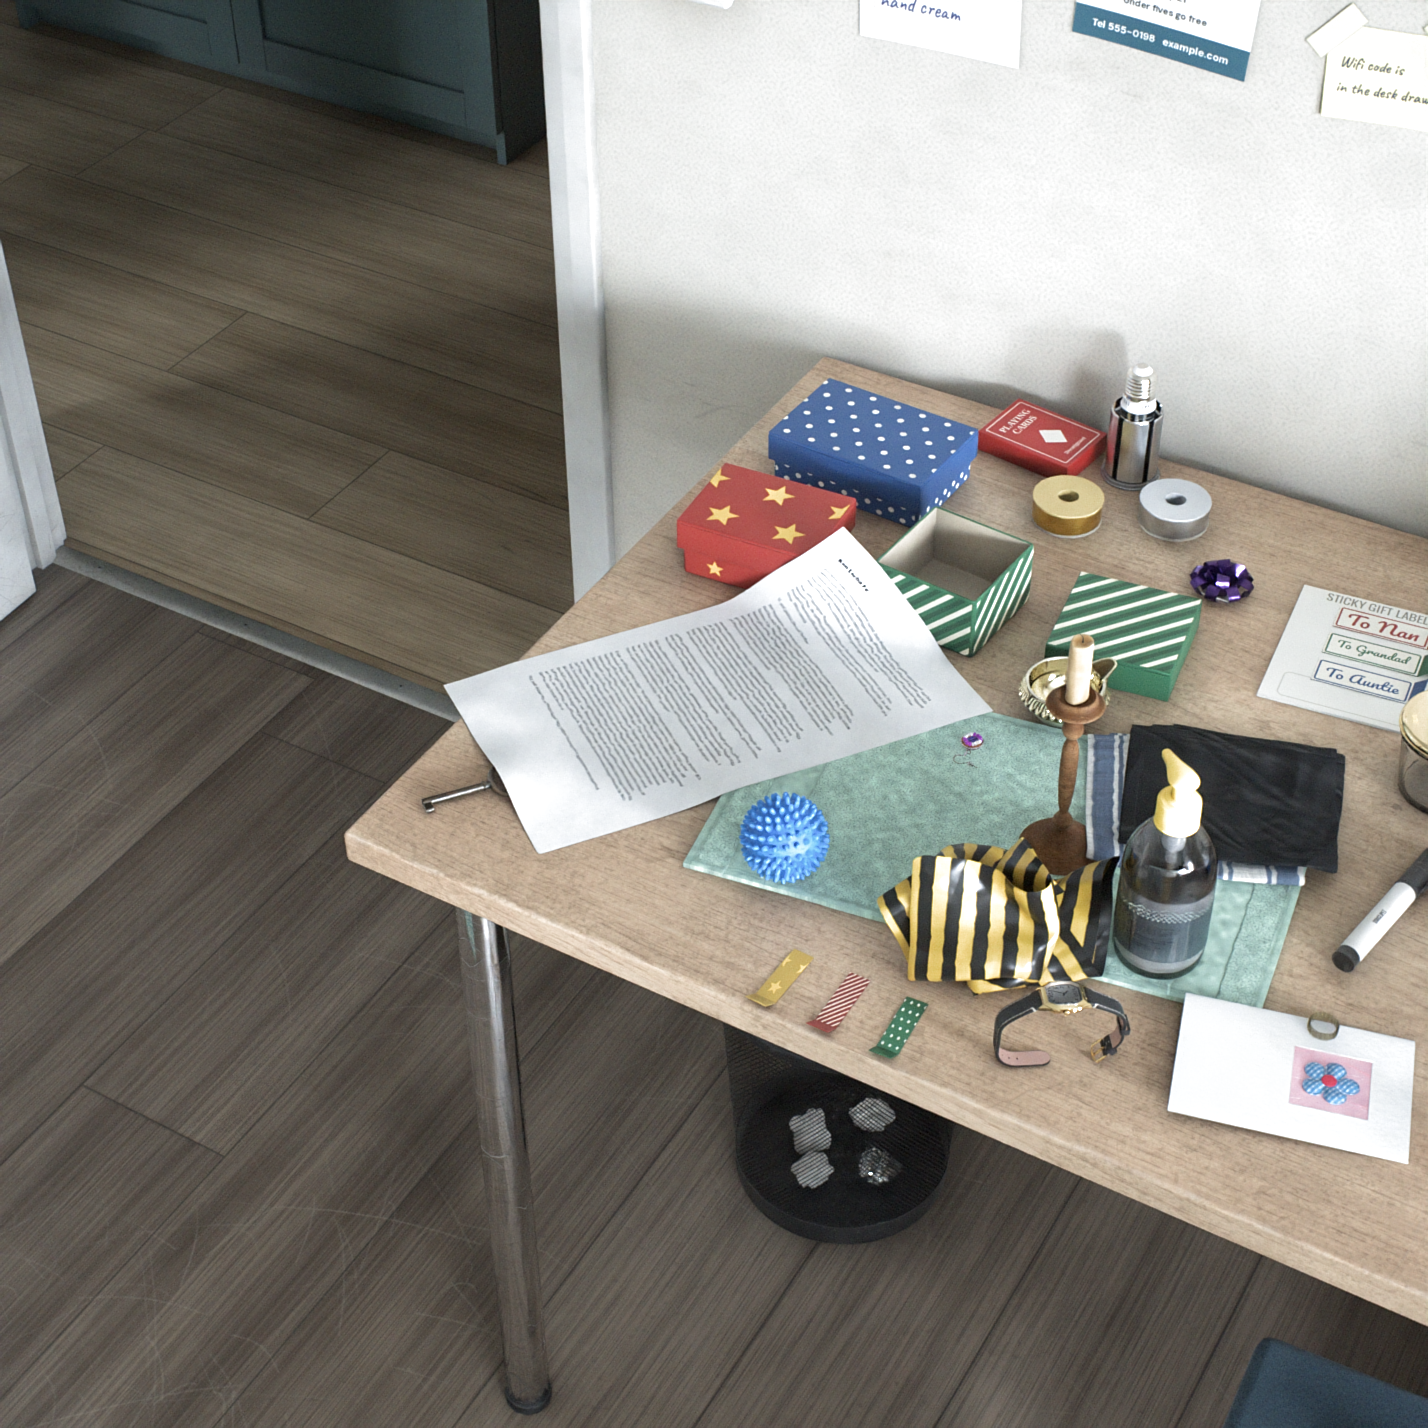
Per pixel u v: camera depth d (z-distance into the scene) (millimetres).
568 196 2327
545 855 1767
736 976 1674
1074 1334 2327
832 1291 2366
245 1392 2287
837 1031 1635
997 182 2086
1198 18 1904
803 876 1722
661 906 1726
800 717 1872
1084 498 2056
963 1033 1632
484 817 1798
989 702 1890
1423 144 1869
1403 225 1916
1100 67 1974
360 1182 2473
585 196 2316
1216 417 2107
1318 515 2071
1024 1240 2410
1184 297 2056
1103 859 1735
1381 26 1833
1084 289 2103
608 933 1706
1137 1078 1601
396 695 3050
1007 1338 2324
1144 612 1928
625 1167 2484
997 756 1836
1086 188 2044
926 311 2203
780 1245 2408
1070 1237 2413
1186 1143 1560
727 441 2421
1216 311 2047
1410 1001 1650
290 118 4233
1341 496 2088
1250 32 1887
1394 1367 2295
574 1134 2517
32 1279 2387
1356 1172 1540
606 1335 2331
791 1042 1650
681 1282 2376
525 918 1728
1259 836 1754
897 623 1946
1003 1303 2354
